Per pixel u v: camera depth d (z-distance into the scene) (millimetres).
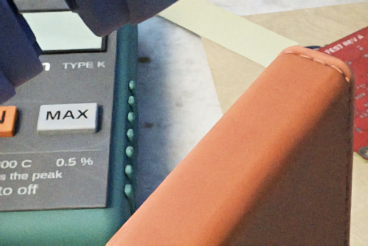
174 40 370
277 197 152
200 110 335
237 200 143
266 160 149
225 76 348
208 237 137
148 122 330
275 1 390
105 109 294
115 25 77
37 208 261
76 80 307
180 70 354
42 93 302
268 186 148
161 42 370
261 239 152
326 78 164
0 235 259
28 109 296
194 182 145
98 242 260
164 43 369
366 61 350
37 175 271
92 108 290
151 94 343
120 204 266
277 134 153
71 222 260
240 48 361
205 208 141
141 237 137
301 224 167
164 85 347
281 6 387
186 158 151
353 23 373
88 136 284
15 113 291
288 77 165
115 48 321
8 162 276
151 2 75
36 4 345
